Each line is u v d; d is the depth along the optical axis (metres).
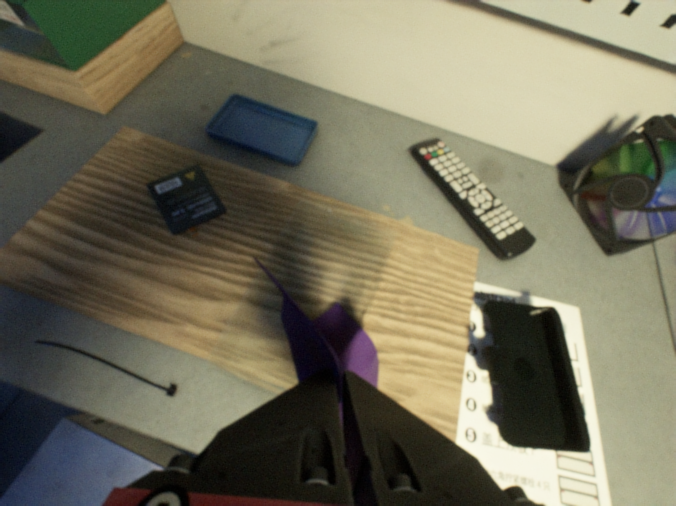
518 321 0.282
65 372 0.230
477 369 0.273
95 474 0.249
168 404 0.230
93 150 0.322
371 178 0.357
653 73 0.289
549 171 0.404
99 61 0.317
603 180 0.340
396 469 0.066
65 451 0.253
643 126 0.295
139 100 0.362
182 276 0.272
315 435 0.070
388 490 0.055
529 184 0.388
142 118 0.351
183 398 0.233
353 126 0.392
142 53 0.363
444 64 0.343
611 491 0.243
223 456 0.057
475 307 0.300
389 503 0.052
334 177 0.350
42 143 0.318
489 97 0.360
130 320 0.250
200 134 0.352
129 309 0.254
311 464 0.064
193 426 0.225
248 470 0.054
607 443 0.259
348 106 0.408
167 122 0.353
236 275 0.280
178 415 0.227
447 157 0.368
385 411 0.086
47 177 0.301
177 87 0.381
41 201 0.289
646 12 0.239
